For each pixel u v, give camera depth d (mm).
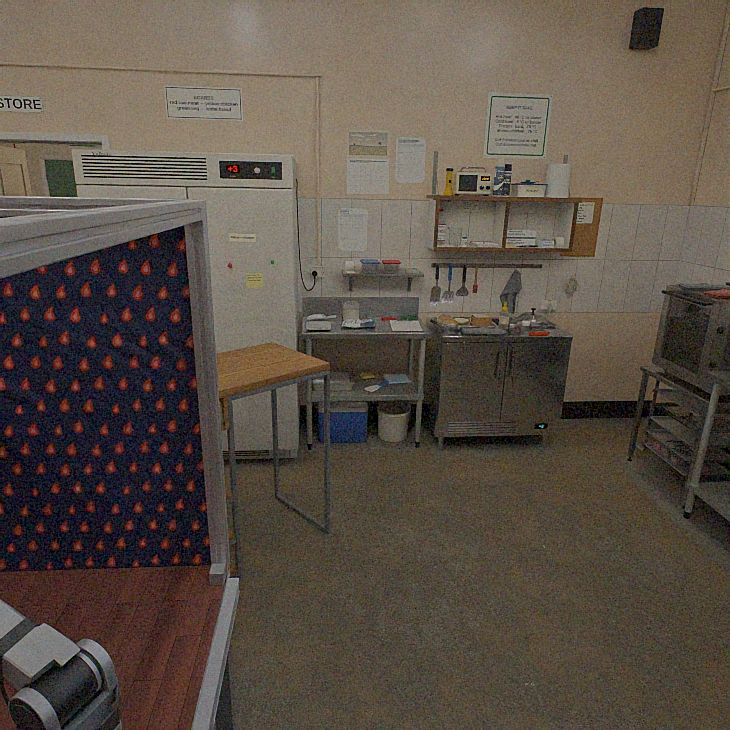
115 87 3576
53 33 3453
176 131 3688
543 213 4066
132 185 3137
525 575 2733
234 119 3693
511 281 4171
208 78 3606
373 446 4060
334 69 3654
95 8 3431
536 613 2489
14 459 1335
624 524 3170
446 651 2274
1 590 1366
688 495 3205
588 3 3662
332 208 3925
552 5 3647
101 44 3494
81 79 3545
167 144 3708
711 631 2407
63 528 1404
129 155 3035
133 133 3669
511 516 3225
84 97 3578
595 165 3997
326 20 3561
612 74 3813
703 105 3931
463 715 1999
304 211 3915
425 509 3277
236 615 2441
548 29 3690
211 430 1308
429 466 3785
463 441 4171
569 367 4485
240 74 3615
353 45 3619
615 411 4644
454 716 1995
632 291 4319
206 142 3725
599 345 4446
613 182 4047
